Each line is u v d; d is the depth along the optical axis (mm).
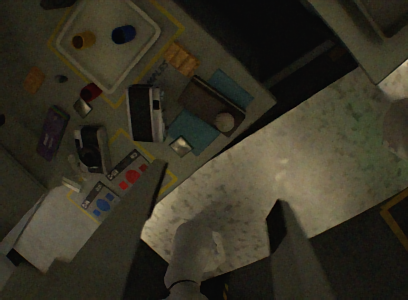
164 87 589
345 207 874
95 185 746
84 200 782
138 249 2046
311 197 879
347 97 715
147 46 532
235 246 1032
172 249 983
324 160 813
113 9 523
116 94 615
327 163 815
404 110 653
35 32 574
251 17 1205
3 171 706
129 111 570
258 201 920
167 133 598
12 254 1057
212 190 931
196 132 622
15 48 600
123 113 634
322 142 788
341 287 1899
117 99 620
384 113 711
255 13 1193
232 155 860
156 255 2039
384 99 694
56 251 943
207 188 931
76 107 641
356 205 863
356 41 474
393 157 764
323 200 876
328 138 779
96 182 744
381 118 720
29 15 556
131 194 142
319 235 1699
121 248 112
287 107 795
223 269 1104
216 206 959
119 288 92
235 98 571
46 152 699
